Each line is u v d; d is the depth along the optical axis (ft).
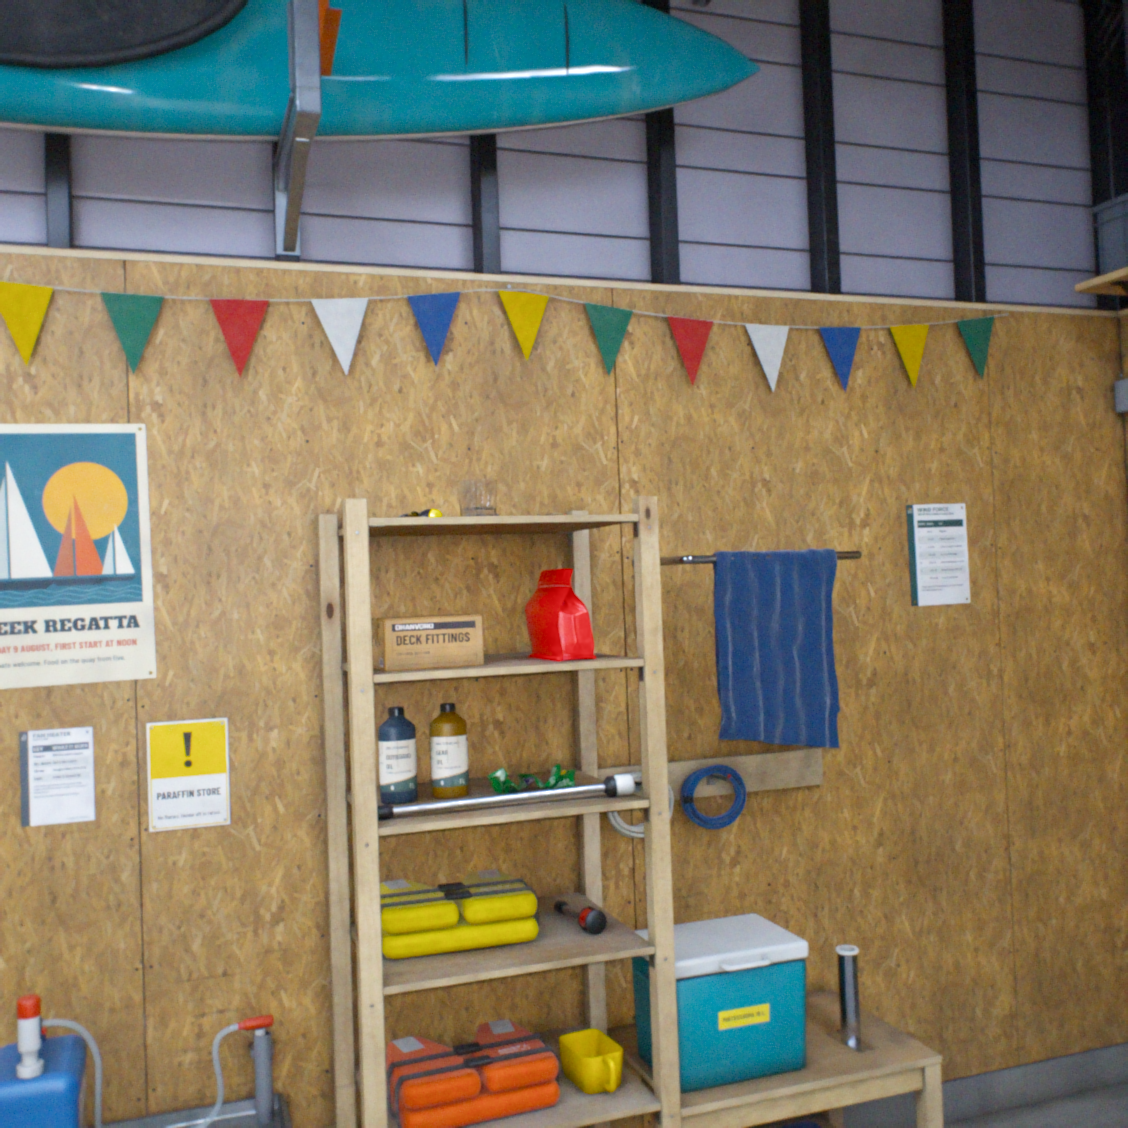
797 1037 8.626
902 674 10.702
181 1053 8.479
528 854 9.426
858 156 11.129
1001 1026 10.935
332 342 8.968
